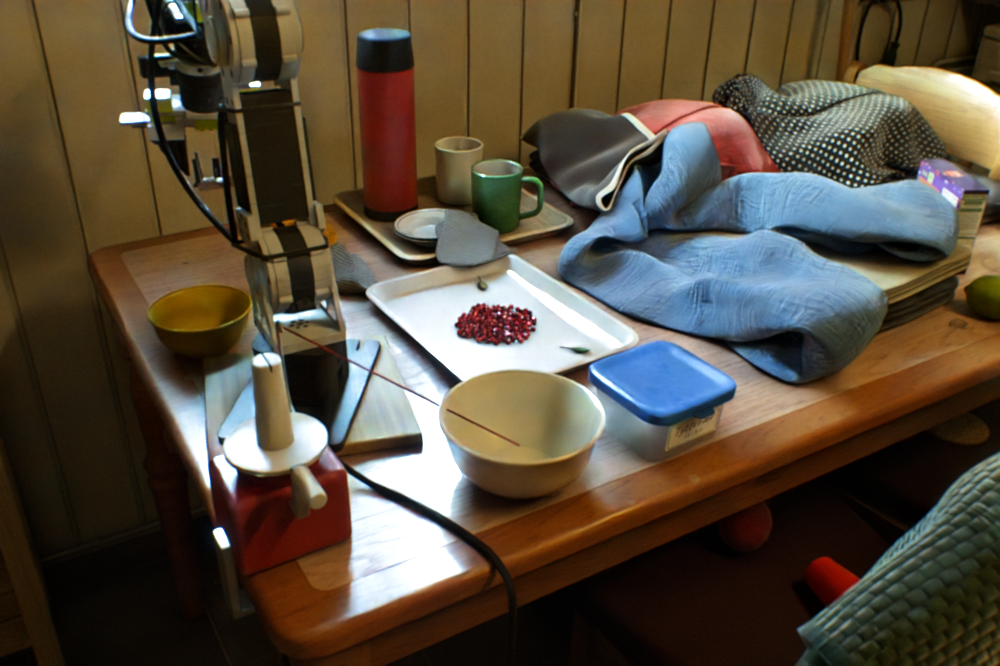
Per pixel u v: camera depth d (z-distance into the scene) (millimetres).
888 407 1056
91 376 1609
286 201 937
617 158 1481
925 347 1166
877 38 2260
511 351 1138
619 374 977
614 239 1390
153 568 1818
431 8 1636
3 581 1568
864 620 569
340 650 766
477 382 949
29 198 1434
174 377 1080
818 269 1116
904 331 1201
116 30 1394
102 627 1687
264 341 974
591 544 877
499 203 1415
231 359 1086
